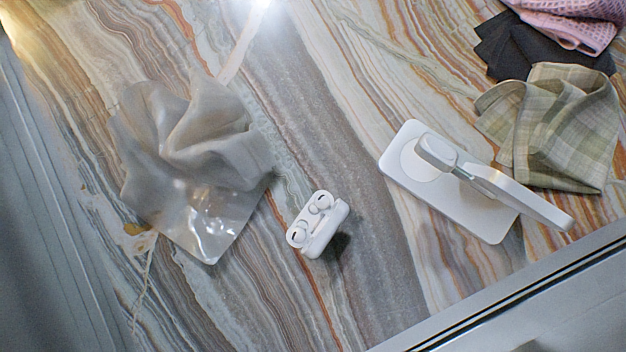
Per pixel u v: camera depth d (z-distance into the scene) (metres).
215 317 0.378
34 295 0.353
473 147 0.404
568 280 0.391
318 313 0.378
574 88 0.364
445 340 0.388
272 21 0.429
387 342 0.375
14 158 0.415
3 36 0.429
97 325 0.363
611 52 0.420
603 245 0.388
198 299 0.381
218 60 0.422
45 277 0.377
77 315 0.389
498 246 0.388
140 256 0.388
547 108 0.378
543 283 0.391
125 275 0.386
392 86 0.416
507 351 0.381
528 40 0.400
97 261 0.389
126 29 0.428
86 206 0.397
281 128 0.409
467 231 0.386
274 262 0.387
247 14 0.430
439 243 0.389
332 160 0.403
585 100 0.362
